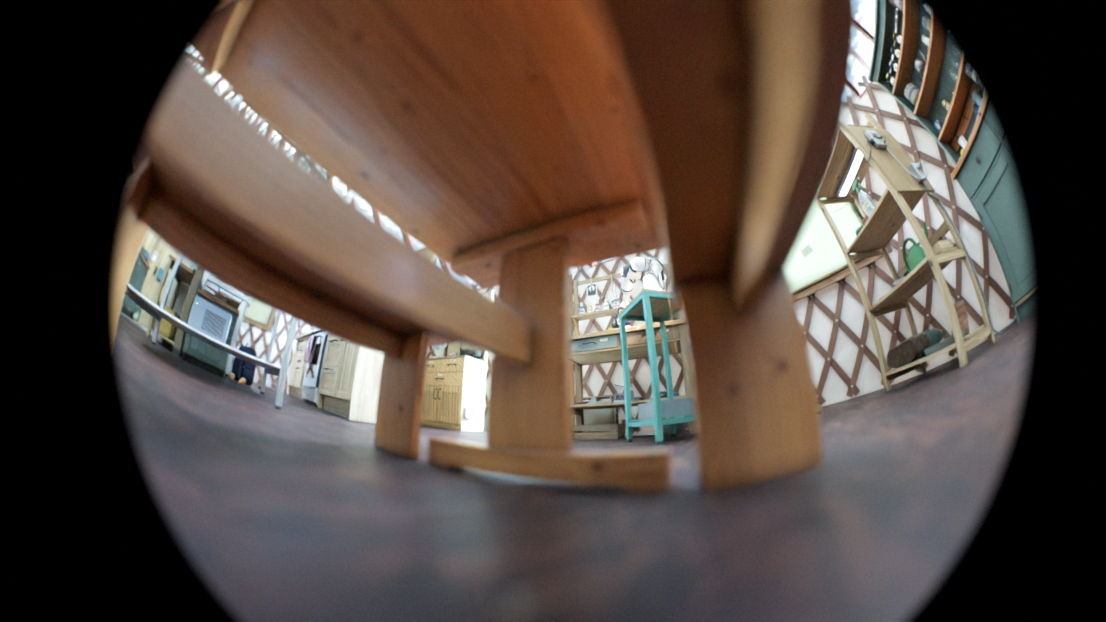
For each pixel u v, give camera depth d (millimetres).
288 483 183
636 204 707
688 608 95
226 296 1053
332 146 441
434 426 2924
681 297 543
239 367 1237
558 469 517
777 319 444
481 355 3421
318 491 211
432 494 365
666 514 300
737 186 303
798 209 322
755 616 63
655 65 176
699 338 497
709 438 418
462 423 2765
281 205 171
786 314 438
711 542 188
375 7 190
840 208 1435
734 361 453
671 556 179
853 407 802
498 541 226
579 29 313
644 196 706
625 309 1923
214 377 694
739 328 471
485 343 509
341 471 338
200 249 195
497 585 137
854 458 252
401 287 343
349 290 278
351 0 152
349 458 454
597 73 397
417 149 522
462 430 2735
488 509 336
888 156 621
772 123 168
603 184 670
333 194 240
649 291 1671
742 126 221
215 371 838
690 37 144
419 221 759
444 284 430
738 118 213
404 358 808
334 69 269
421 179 610
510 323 606
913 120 530
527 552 206
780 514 197
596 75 401
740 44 138
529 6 267
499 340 555
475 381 3140
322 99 318
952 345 323
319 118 357
